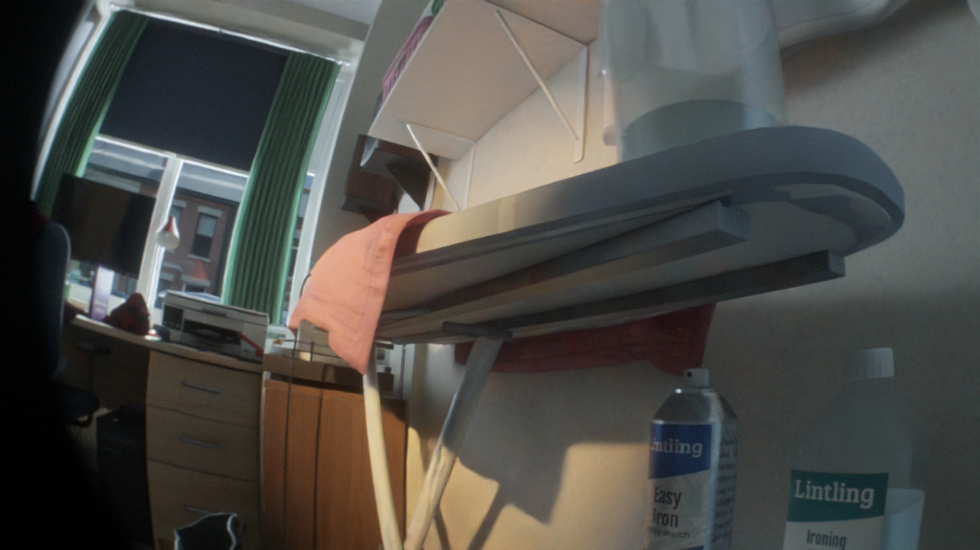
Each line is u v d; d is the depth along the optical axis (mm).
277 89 2008
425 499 552
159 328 1054
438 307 426
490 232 254
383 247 283
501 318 538
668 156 196
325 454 951
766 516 365
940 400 270
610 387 586
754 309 441
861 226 207
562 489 615
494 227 253
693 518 288
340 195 1760
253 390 1210
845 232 217
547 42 813
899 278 324
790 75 453
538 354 691
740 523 384
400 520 1007
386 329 643
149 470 905
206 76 1852
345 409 1011
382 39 1994
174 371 1058
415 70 891
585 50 816
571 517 585
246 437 1154
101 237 1143
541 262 290
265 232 1862
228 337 1490
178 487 954
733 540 384
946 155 302
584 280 276
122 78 1528
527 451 707
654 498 310
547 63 873
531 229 240
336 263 340
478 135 1147
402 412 1092
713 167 181
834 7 372
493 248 270
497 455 781
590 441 593
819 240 231
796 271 256
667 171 194
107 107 1412
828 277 252
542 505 644
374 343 879
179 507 932
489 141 1108
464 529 833
